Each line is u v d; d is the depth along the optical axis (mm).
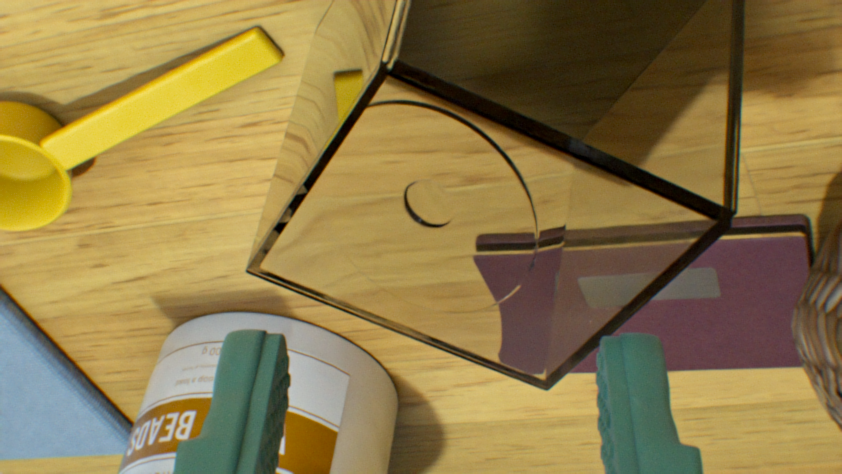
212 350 475
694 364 450
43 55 400
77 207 454
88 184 443
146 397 486
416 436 529
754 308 423
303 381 468
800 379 462
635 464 242
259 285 470
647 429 249
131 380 533
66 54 398
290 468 450
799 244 397
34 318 510
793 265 404
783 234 396
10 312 499
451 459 539
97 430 549
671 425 252
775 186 393
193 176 431
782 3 341
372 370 489
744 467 510
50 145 402
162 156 426
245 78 386
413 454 540
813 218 400
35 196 430
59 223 462
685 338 440
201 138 417
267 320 479
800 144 378
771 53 355
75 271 482
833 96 362
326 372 474
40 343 512
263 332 276
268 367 267
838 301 331
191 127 414
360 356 486
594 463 524
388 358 491
